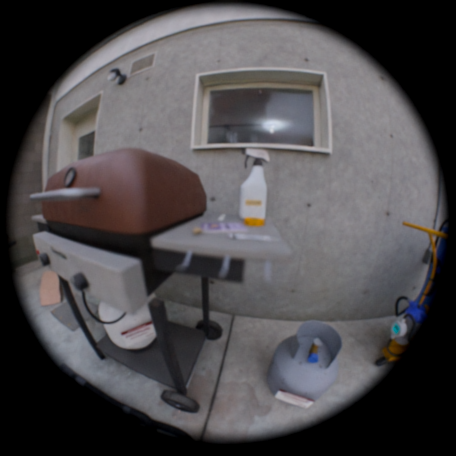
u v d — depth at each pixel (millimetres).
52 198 220
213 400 480
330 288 912
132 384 487
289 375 409
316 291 937
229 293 1075
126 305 245
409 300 473
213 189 946
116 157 290
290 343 537
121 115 973
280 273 965
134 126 969
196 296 1144
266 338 879
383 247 776
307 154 790
